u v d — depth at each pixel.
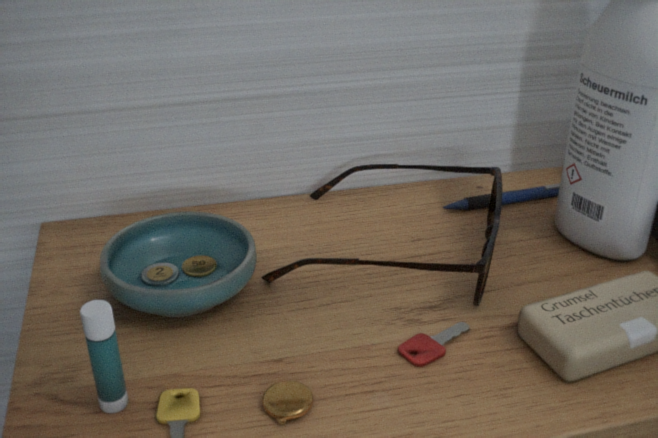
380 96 0.613
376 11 0.577
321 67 0.590
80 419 0.412
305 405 0.414
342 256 0.555
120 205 0.608
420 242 0.572
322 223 0.596
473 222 0.597
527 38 0.617
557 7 0.610
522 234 0.582
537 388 0.434
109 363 0.400
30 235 0.603
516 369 0.449
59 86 0.550
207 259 0.534
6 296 0.625
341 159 0.634
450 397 0.428
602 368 0.440
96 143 0.578
